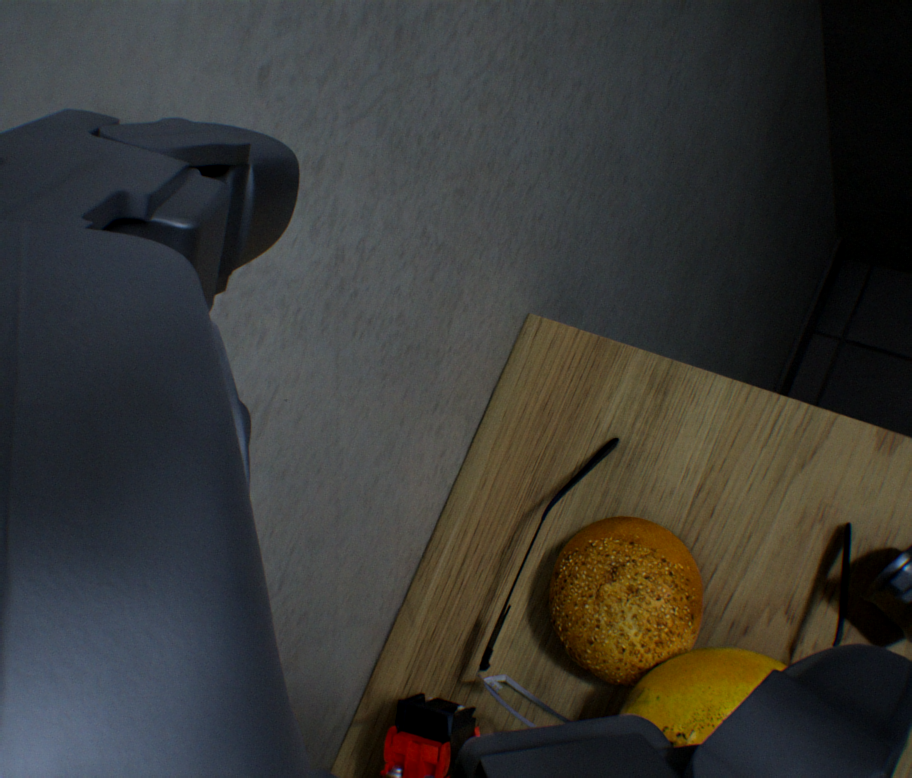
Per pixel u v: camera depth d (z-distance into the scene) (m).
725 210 0.732
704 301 0.769
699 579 0.393
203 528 0.055
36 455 0.052
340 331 0.348
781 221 0.912
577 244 0.508
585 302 0.546
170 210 0.106
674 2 0.511
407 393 0.405
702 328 0.792
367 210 0.337
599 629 0.384
